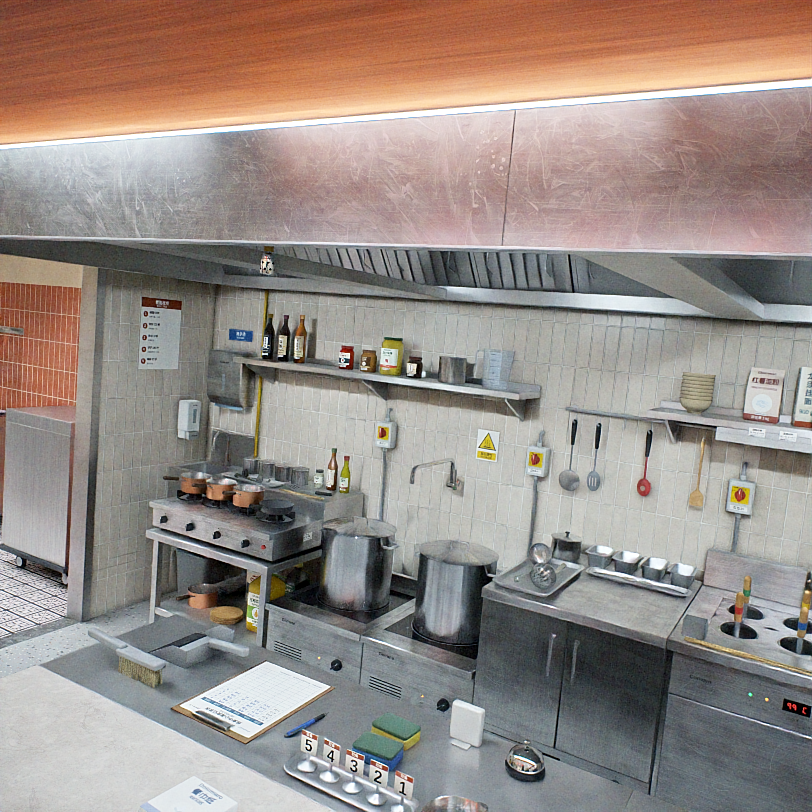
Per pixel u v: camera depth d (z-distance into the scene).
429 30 0.759
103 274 4.011
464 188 1.499
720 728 2.540
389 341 3.897
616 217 1.347
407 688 3.188
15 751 1.471
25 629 4.026
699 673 2.568
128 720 1.617
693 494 3.252
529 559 3.338
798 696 2.414
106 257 3.780
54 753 1.476
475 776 1.526
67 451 4.523
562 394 3.614
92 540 4.167
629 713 2.696
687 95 0.881
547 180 1.410
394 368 3.901
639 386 3.426
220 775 1.454
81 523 4.136
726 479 3.254
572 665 2.753
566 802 1.467
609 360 3.492
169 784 1.412
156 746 1.531
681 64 0.788
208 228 1.860
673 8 0.662
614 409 3.489
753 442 2.919
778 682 2.443
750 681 2.486
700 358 3.287
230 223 1.822
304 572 4.047
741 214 1.242
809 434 2.836
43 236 2.197
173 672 1.850
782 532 3.149
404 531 4.104
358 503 4.155
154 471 4.499
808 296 2.917
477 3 0.688
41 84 1.075
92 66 0.972
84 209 2.100
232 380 4.532
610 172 1.350
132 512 4.395
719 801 2.551
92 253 3.708
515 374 3.734
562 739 2.830
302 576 4.020
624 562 3.283
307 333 4.390
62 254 3.569
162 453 4.535
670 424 3.187
